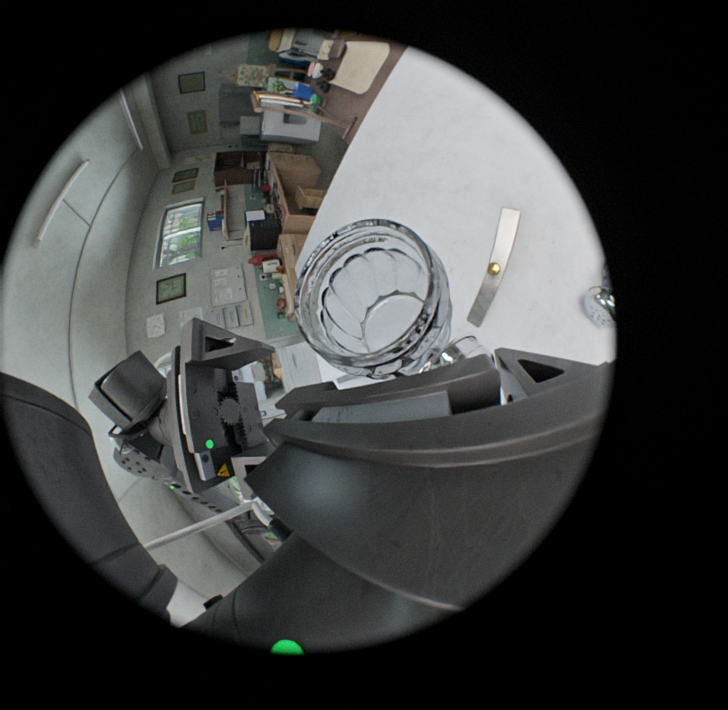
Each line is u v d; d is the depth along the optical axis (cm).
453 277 23.2
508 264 12.2
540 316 8.8
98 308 84.8
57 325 37.5
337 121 27.0
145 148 80.6
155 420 10.4
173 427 8.4
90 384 66.3
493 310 16.9
